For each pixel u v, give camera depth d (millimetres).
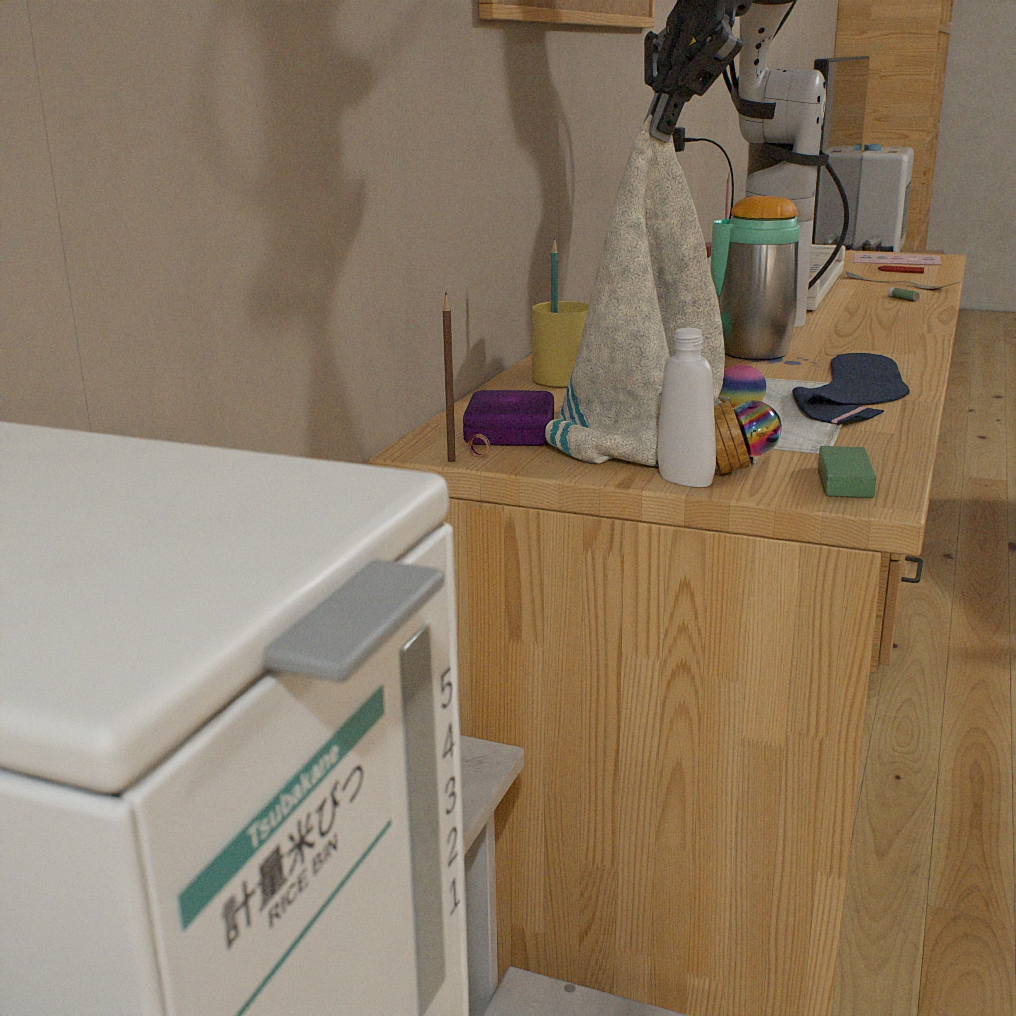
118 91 736
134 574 305
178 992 265
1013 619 2348
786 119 1499
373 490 361
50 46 679
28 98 668
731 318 1420
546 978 1117
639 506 1017
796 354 1457
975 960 1472
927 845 1686
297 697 300
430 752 384
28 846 252
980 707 2037
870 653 985
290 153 927
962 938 1509
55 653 264
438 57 1152
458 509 1087
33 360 696
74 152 707
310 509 346
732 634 1025
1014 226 4975
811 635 998
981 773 1851
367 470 379
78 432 424
